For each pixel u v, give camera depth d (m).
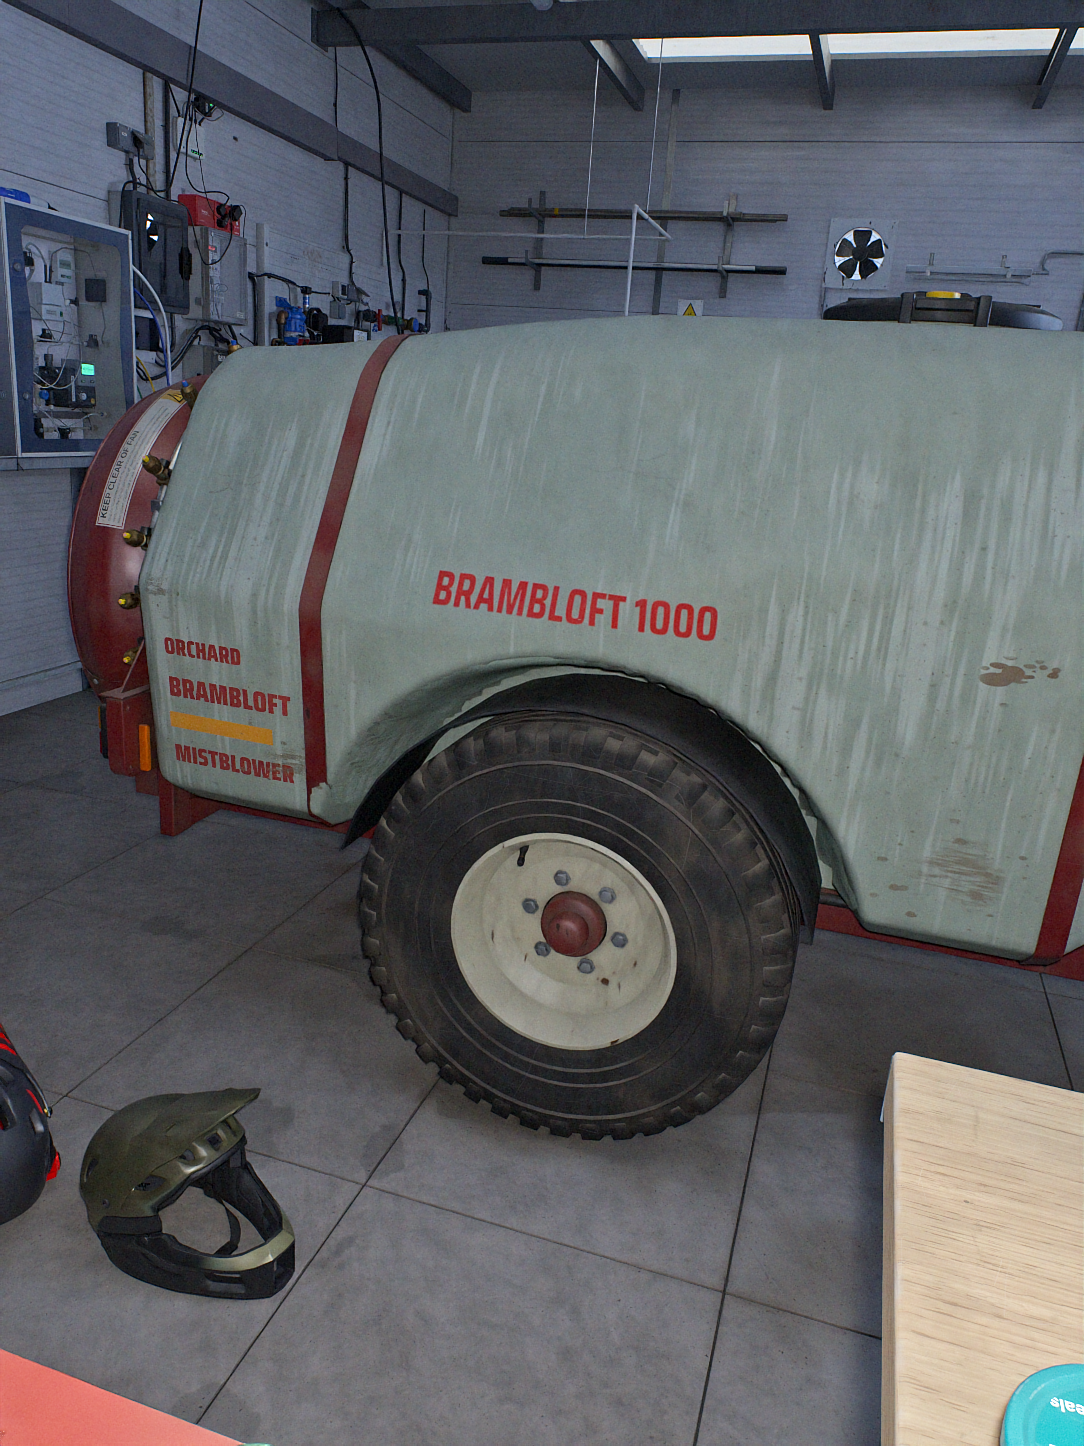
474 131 6.863
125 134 4.060
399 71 6.121
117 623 2.100
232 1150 1.523
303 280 5.414
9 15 3.544
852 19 4.552
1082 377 1.449
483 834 1.764
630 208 6.693
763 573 1.515
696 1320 1.527
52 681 4.205
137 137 4.104
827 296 6.477
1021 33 5.264
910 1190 0.509
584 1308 1.533
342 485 1.785
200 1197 1.688
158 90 4.269
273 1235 1.506
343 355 1.898
